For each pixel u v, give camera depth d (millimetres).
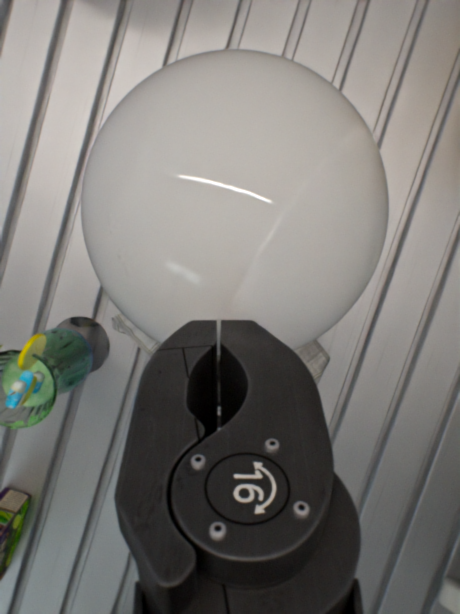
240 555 125
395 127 448
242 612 126
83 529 489
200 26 437
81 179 463
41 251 458
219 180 225
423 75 443
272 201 227
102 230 257
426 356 472
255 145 227
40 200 453
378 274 463
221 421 230
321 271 245
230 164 225
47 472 483
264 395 173
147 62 440
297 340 277
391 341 470
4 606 497
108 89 454
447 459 483
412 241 459
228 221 227
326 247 241
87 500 486
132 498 138
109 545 491
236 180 225
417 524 491
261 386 177
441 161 451
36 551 491
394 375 474
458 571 496
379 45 440
